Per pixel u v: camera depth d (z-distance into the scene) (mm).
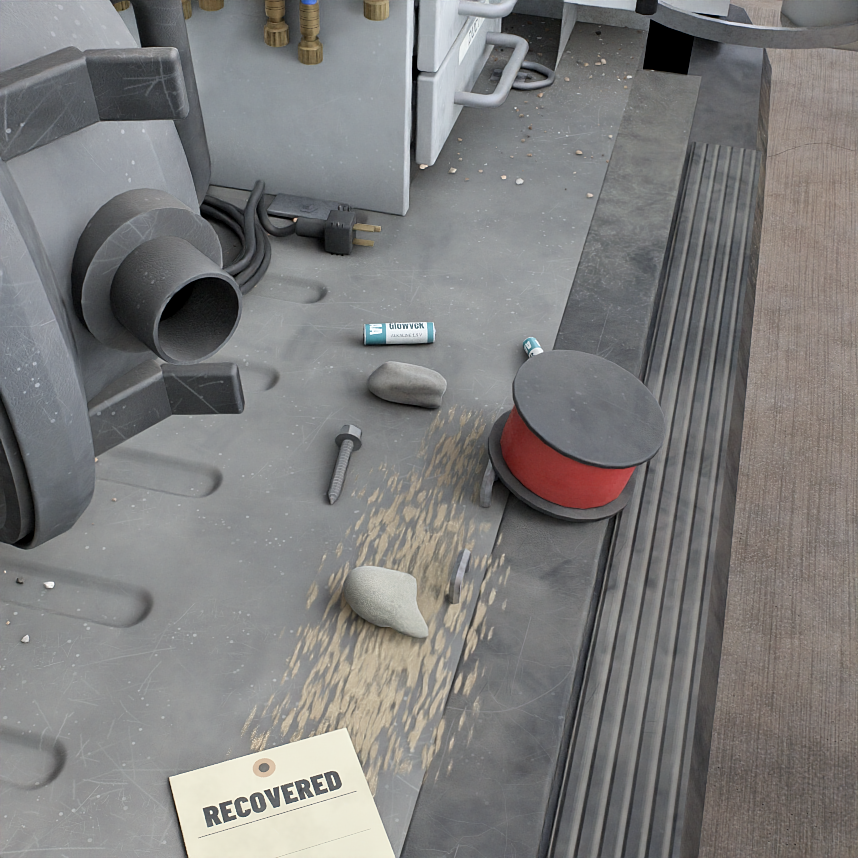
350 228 957
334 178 1011
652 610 729
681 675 694
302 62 931
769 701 1374
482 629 700
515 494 757
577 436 732
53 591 717
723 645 1430
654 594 738
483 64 1131
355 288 941
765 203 2159
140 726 645
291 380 857
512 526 761
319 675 672
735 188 1091
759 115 1213
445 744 643
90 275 543
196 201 606
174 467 796
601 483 747
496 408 842
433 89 958
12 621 693
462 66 1040
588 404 754
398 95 951
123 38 567
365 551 739
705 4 1272
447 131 1029
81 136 541
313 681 669
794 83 2509
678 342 922
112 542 740
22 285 489
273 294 940
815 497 1617
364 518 761
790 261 2027
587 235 1007
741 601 1480
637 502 795
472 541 748
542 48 1263
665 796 636
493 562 738
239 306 561
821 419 1734
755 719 1355
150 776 623
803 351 1848
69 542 739
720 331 934
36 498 552
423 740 643
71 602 711
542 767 634
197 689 663
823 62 2585
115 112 529
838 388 1786
